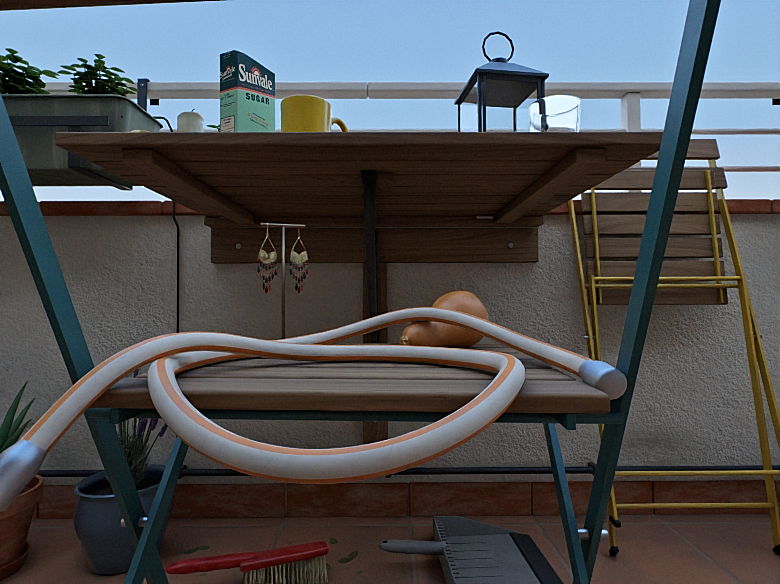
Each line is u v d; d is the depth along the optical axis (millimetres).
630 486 1114
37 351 1118
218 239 1105
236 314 1124
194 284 1124
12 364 1117
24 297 1121
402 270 1129
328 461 203
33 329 1119
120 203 1107
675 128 232
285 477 204
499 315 1129
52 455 1114
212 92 1186
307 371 354
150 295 1123
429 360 387
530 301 1130
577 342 1129
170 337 319
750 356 999
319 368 371
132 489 369
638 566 896
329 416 310
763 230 1138
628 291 1057
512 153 625
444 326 487
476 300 515
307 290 1126
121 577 866
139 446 948
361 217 1069
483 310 513
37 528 1057
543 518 1097
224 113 718
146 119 1023
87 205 1106
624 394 293
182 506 1105
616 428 304
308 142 588
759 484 1116
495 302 1129
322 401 273
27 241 272
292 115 694
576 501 1112
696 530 1036
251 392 277
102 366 279
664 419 1127
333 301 1126
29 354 1118
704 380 1129
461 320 453
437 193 854
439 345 489
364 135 589
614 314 1131
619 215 1082
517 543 970
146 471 1013
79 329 313
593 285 1015
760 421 973
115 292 1123
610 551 930
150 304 1123
